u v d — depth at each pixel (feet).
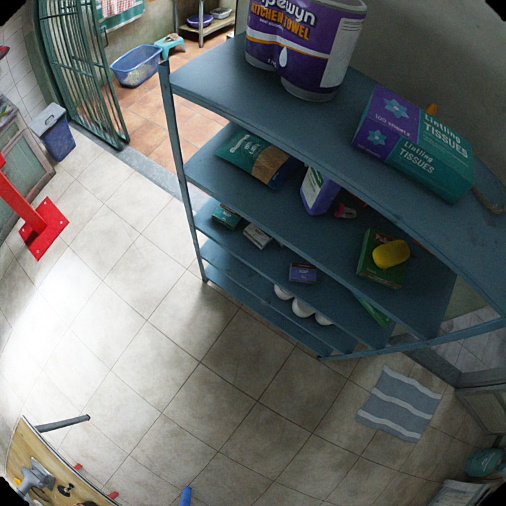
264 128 1.551
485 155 1.710
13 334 4.993
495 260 1.411
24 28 3.130
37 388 4.664
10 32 2.611
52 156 6.599
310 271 3.392
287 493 4.493
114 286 5.744
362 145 1.523
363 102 1.732
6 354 4.767
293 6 1.130
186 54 8.712
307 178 2.384
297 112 1.617
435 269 2.517
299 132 1.557
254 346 5.609
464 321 6.132
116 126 7.255
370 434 5.072
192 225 3.606
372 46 1.671
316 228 2.540
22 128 4.540
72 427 4.504
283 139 1.537
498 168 1.684
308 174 2.345
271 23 1.348
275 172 2.605
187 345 5.494
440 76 1.501
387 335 3.313
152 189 6.613
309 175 2.327
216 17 8.794
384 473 4.691
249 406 5.177
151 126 7.310
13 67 3.983
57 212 6.150
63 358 5.047
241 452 4.810
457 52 1.221
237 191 2.598
